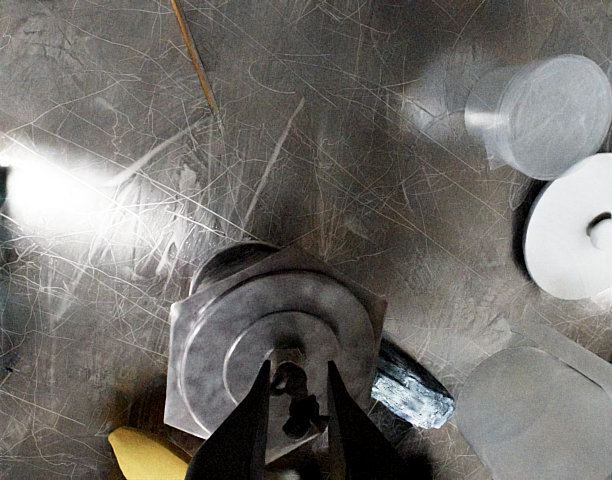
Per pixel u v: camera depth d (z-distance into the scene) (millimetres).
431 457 475
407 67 357
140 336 358
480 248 421
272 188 354
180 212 341
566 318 472
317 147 355
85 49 297
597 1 385
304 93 341
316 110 347
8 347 335
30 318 333
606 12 390
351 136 360
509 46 375
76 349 348
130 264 341
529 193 419
